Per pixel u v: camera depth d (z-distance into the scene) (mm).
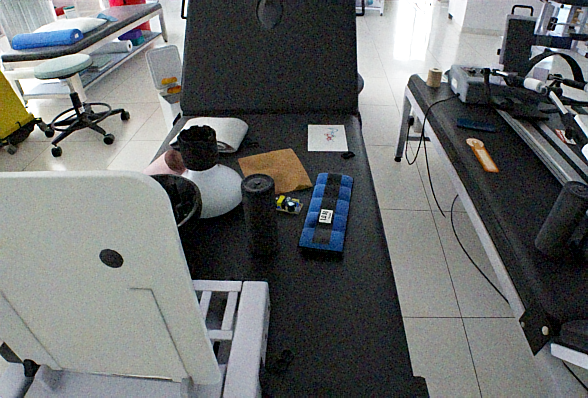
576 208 685
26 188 275
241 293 608
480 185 1011
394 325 661
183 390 431
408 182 1884
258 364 504
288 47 1366
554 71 3462
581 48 4337
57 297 361
